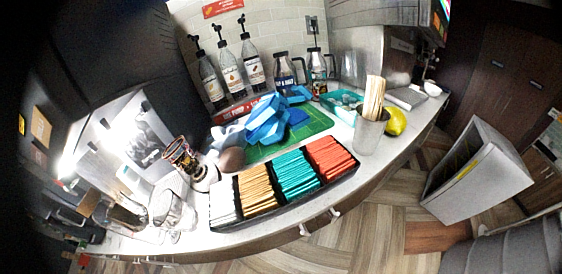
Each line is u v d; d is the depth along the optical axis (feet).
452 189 1.323
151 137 0.520
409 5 0.354
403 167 3.458
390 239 2.005
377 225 2.394
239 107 1.438
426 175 2.948
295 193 0.528
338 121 1.146
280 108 1.123
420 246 1.510
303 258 2.112
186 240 0.411
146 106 0.387
